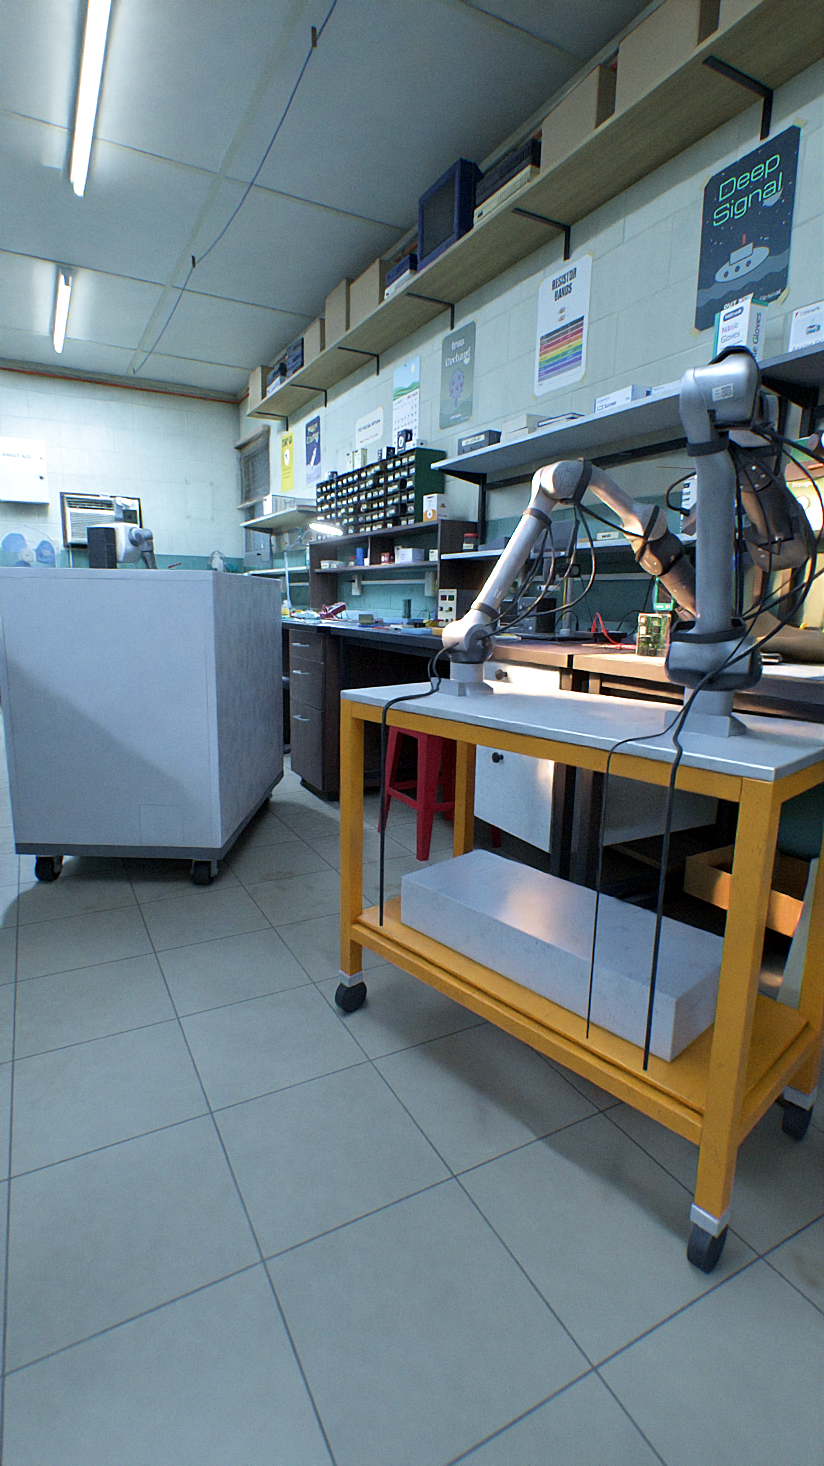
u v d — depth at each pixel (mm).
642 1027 1011
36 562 5582
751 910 807
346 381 4112
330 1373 783
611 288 2269
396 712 1233
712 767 822
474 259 2652
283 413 4949
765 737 949
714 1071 864
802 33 1575
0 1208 985
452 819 2731
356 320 3377
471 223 2588
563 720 1055
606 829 1783
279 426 5209
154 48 2229
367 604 4080
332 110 2499
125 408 5688
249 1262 912
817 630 1535
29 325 4576
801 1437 731
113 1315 842
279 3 2051
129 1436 721
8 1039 1355
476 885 1340
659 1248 942
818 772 886
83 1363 789
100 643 1924
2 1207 986
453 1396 763
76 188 2867
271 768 2722
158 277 3846
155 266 3717
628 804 1805
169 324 4516
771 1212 1000
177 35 2175
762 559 1187
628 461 2258
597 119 1950
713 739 929
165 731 1968
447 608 2735
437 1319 844
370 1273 900
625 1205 1008
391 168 2830
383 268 3151
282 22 2119
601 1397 764
